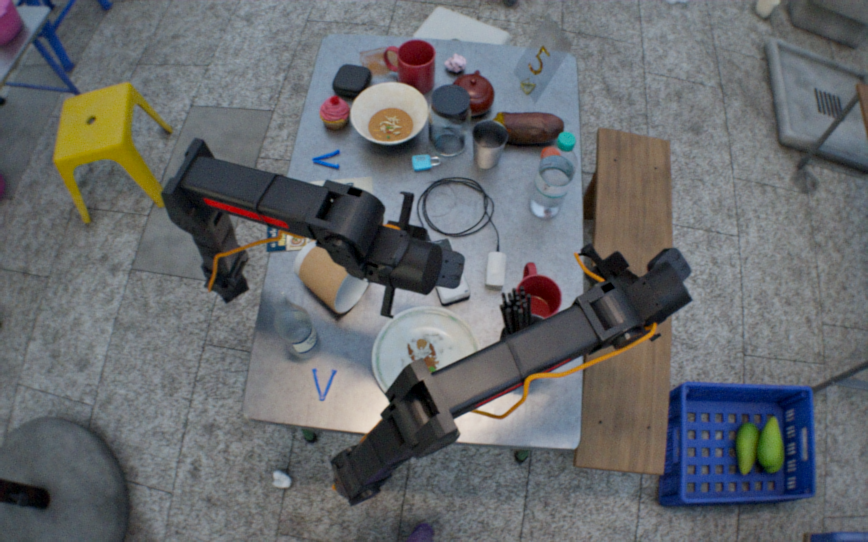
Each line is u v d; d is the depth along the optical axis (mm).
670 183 1541
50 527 1326
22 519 1325
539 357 686
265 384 1095
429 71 1284
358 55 1386
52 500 1353
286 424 1072
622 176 1542
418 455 708
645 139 1590
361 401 1091
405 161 1278
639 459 1278
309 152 1280
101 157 1564
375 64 1376
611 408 1320
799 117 1994
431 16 1731
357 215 690
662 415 1316
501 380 675
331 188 703
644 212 1505
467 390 669
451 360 1116
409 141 1297
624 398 1329
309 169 1265
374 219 705
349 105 1329
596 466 1272
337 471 978
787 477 1516
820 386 1583
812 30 2221
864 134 1992
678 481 1407
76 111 1589
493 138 1263
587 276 866
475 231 1216
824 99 2041
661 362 1362
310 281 1102
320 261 1094
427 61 1336
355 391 1097
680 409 1465
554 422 1087
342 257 715
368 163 1273
